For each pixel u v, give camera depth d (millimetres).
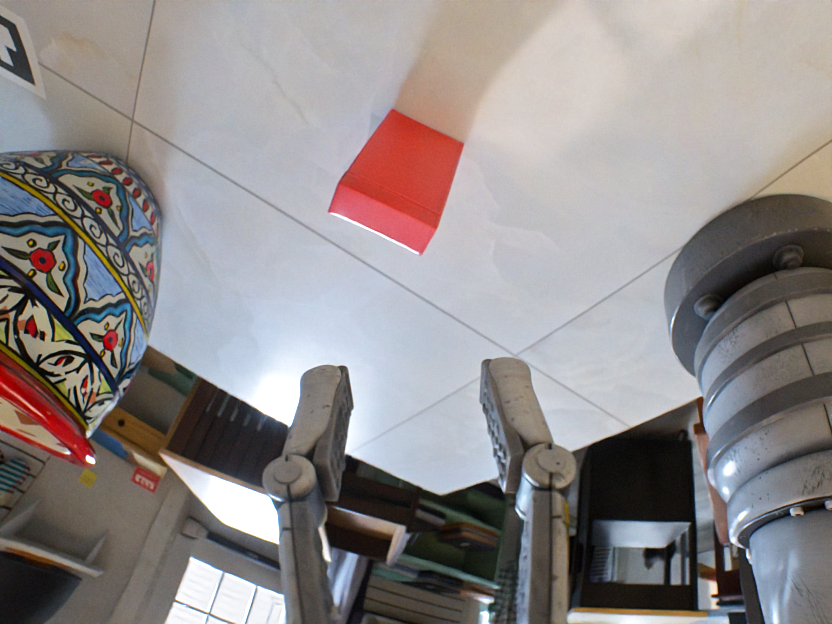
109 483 1829
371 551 1716
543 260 398
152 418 2124
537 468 93
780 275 269
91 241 310
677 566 3624
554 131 309
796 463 201
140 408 2109
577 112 293
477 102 306
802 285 248
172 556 1891
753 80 237
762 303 264
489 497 2582
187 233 471
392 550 1480
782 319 249
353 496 1224
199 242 478
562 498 90
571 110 293
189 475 1222
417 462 777
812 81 226
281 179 392
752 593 576
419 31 275
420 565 2164
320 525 98
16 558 1351
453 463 748
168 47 306
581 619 1733
